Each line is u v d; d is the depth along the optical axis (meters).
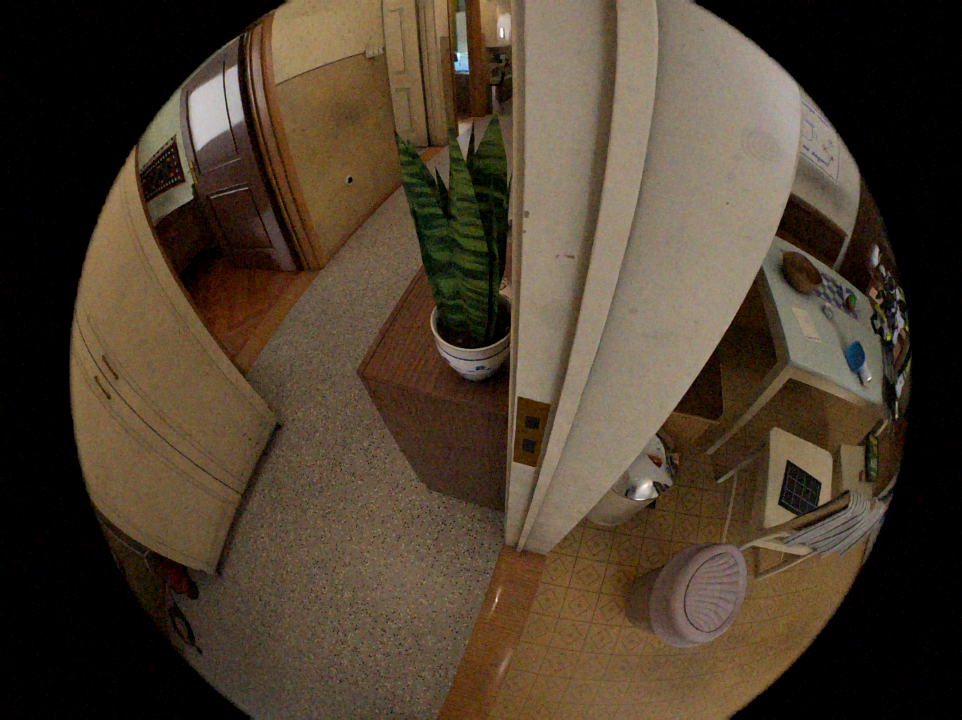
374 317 1.929
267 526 1.272
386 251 2.269
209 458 1.066
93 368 0.439
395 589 1.160
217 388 1.082
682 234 0.181
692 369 0.265
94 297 0.393
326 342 1.842
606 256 0.200
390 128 2.369
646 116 0.124
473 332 0.619
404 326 0.809
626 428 0.365
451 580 1.186
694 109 0.117
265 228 1.923
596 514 1.225
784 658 0.633
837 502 0.450
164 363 0.800
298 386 1.687
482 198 0.495
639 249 0.201
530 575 1.186
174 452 0.870
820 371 0.764
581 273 0.231
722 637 0.911
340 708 0.796
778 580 0.996
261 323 1.952
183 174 1.779
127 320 0.594
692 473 1.375
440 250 0.490
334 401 1.634
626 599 1.091
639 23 0.080
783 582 0.979
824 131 0.717
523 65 0.137
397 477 1.425
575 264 0.227
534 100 0.146
